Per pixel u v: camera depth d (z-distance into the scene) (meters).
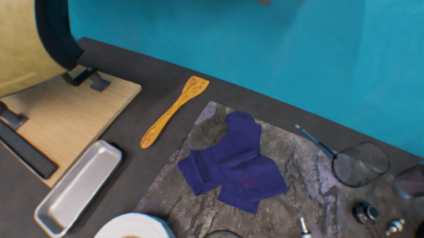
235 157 0.369
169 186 0.362
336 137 0.431
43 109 0.472
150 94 0.531
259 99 0.515
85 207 0.316
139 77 0.583
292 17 0.332
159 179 0.371
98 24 0.681
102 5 0.577
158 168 0.388
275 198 0.344
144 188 0.359
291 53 0.395
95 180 0.363
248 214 0.326
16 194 0.338
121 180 0.369
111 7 0.564
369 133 0.439
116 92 0.509
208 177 0.360
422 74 0.271
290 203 0.336
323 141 0.424
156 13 0.497
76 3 0.638
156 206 0.336
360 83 0.356
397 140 0.403
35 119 0.448
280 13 0.338
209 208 0.335
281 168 0.383
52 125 0.435
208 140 0.431
